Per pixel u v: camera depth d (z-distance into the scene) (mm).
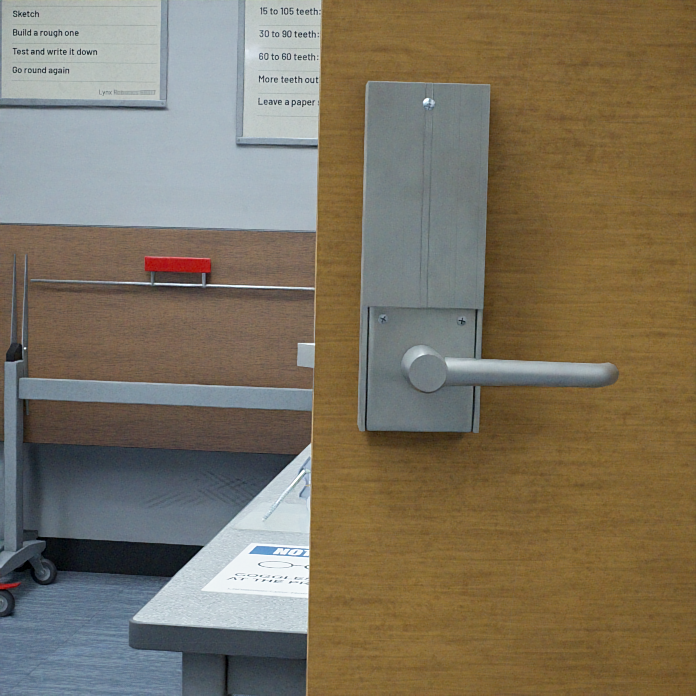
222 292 4162
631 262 1062
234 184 4422
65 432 4269
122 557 4565
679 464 1077
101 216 4481
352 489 1068
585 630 1085
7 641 3853
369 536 1072
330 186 1047
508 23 1042
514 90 1047
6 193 4511
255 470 4491
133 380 4225
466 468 1070
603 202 1057
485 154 1021
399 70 1042
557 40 1045
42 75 4459
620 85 1050
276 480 2045
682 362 1070
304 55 4357
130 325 4206
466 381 994
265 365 4172
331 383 1060
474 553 1076
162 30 4397
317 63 4354
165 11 4391
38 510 4587
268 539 1690
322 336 1057
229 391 4107
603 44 1046
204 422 4214
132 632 1353
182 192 4444
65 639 3885
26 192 4503
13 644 3829
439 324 1034
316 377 1060
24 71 4465
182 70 4412
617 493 1077
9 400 4173
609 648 1087
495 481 1072
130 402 4145
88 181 4477
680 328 1067
